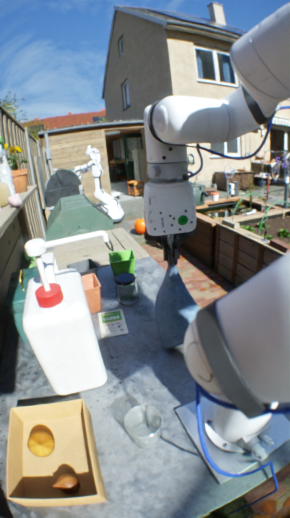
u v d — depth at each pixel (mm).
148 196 429
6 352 569
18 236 1142
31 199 2331
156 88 6857
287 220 2594
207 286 2417
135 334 623
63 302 399
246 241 2061
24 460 297
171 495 246
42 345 382
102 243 1274
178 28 5081
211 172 7364
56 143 5580
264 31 135
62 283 470
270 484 676
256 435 283
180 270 2787
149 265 989
